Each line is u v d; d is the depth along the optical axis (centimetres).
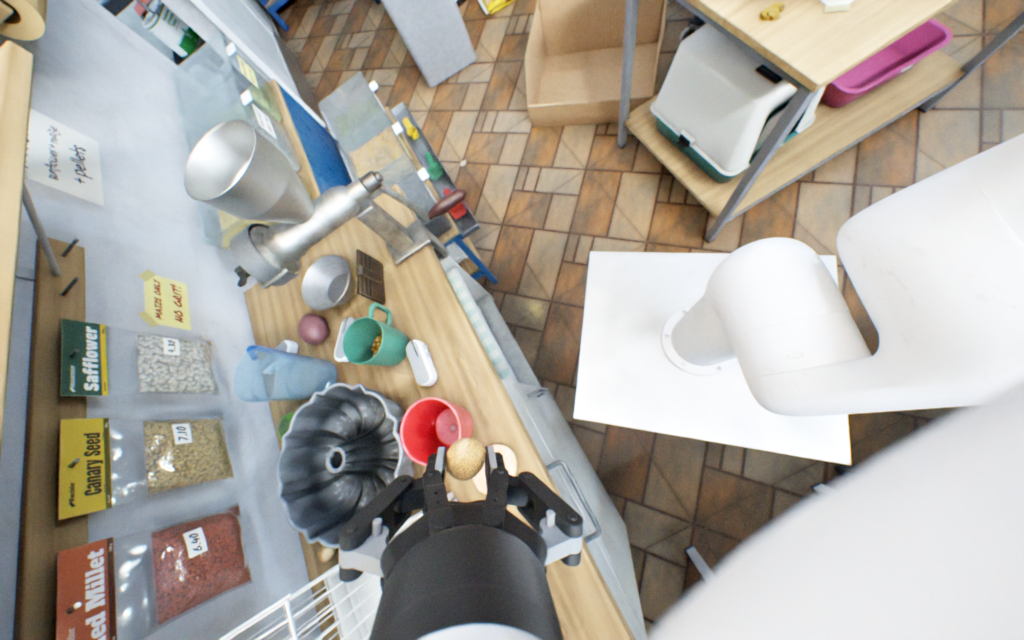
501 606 10.7
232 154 49.0
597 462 132.0
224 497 58.7
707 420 55.0
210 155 47.3
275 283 59.1
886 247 23.3
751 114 99.8
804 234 131.5
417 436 56.7
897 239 22.8
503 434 58.6
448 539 13.5
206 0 164.5
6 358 24.9
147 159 84.7
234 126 45.8
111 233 66.7
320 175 105.8
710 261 61.1
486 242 171.9
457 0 216.5
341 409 66.4
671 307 61.0
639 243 149.2
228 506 58.5
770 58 73.9
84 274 57.2
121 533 45.6
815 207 132.7
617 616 47.8
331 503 62.2
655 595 116.5
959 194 20.7
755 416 53.3
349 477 64.3
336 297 76.9
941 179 21.9
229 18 178.9
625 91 133.0
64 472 41.1
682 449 125.1
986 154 20.7
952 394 21.0
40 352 47.2
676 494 122.1
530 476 22.7
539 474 55.3
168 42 198.6
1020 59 125.6
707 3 80.2
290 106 116.8
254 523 60.6
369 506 18.9
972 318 20.0
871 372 24.6
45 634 35.7
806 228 131.8
